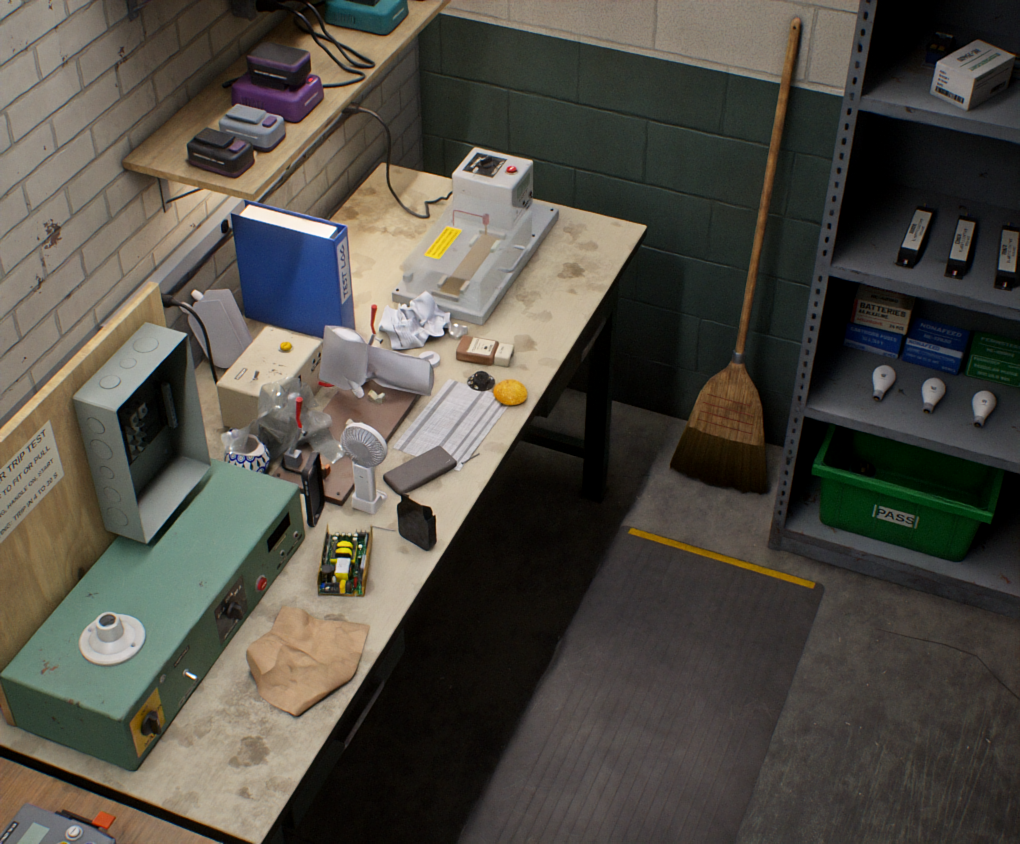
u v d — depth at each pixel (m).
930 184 3.865
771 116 3.933
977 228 3.753
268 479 2.996
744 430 4.353
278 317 3.576
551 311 3.646
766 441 4.632
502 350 3.491
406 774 3.733
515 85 4.185
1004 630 4.086
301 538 3.063
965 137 3.748
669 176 4.172
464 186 3.808
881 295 4.033
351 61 3.319
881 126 3.818
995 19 3.535
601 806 3.653
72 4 2.769
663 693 3.906
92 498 2.765
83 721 2.615
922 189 3.883
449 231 3.682
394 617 2.929
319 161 3.853
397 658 3.067
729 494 4.467
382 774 3.733
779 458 4.583
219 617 2.807
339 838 3.598
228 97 3.226
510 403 3.375
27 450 2.536
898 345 4.055
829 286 4.006
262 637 2.834
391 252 3.822
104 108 2.943
